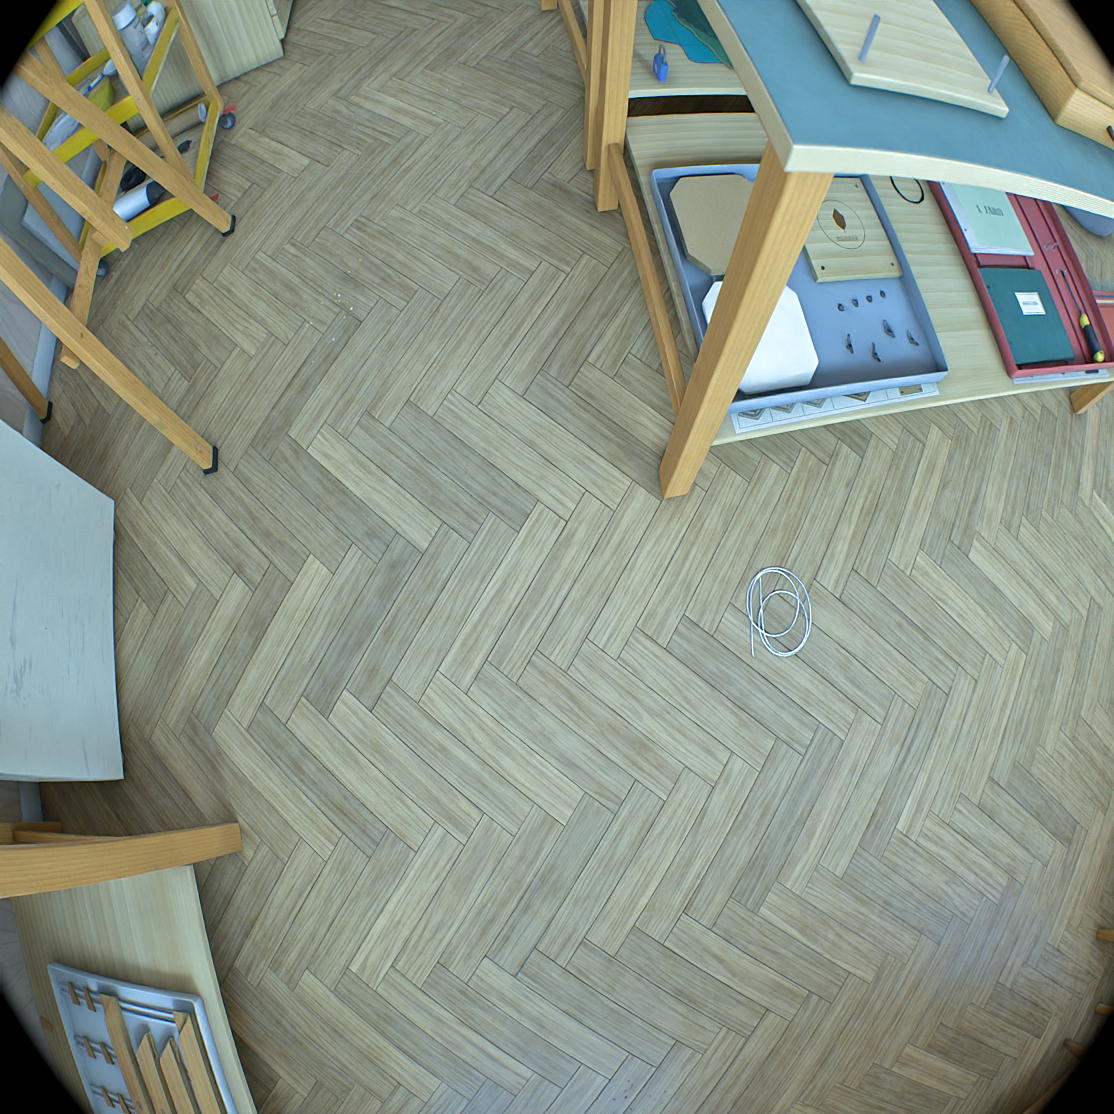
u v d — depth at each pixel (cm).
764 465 111.8
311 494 110.2
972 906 92.1
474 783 99.4
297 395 114.7
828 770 99.5
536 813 98.4
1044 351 95.4
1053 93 38.4
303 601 105.8
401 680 103.0
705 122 106.5
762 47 38.5
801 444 112.8
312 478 110.9
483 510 109.6
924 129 37.4
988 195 103.5
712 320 68.6
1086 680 101.6
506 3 143.5
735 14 39.6
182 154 122.3
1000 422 115.1
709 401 78.2
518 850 97.0
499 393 114.5
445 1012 90.0
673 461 98.7
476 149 128.7
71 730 78.1
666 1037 89.0
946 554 108.2
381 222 124.0
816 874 95.4
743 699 102.5
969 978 88.2
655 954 92.8
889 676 103.1
